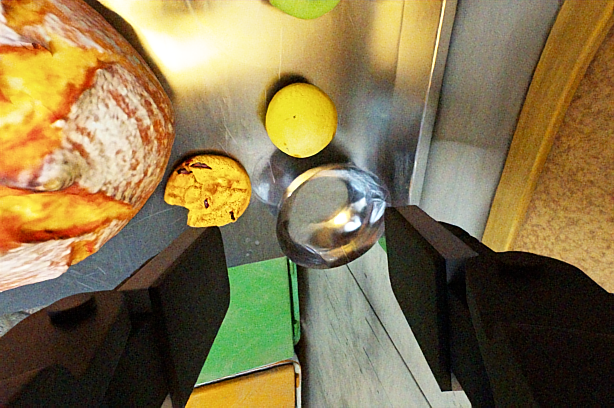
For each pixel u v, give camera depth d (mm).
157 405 55
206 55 266
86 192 194
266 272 672
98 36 201
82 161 188
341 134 327
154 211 315
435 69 266
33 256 205
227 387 808
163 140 233
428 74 269
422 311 64
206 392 798
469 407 313
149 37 251
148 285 57
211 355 741
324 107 267
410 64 289
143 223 318
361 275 507
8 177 167
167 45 256
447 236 62
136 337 51
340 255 362
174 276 62
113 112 197
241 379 819
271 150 316
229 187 310
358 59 298
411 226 70
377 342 490
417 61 280
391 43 299
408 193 321
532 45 203
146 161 224
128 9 240
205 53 265
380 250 433
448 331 56
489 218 229
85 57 189
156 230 325
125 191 218
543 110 183
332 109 273
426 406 386
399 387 444
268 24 267
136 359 51
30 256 203
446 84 274
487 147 244
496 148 237
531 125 190
